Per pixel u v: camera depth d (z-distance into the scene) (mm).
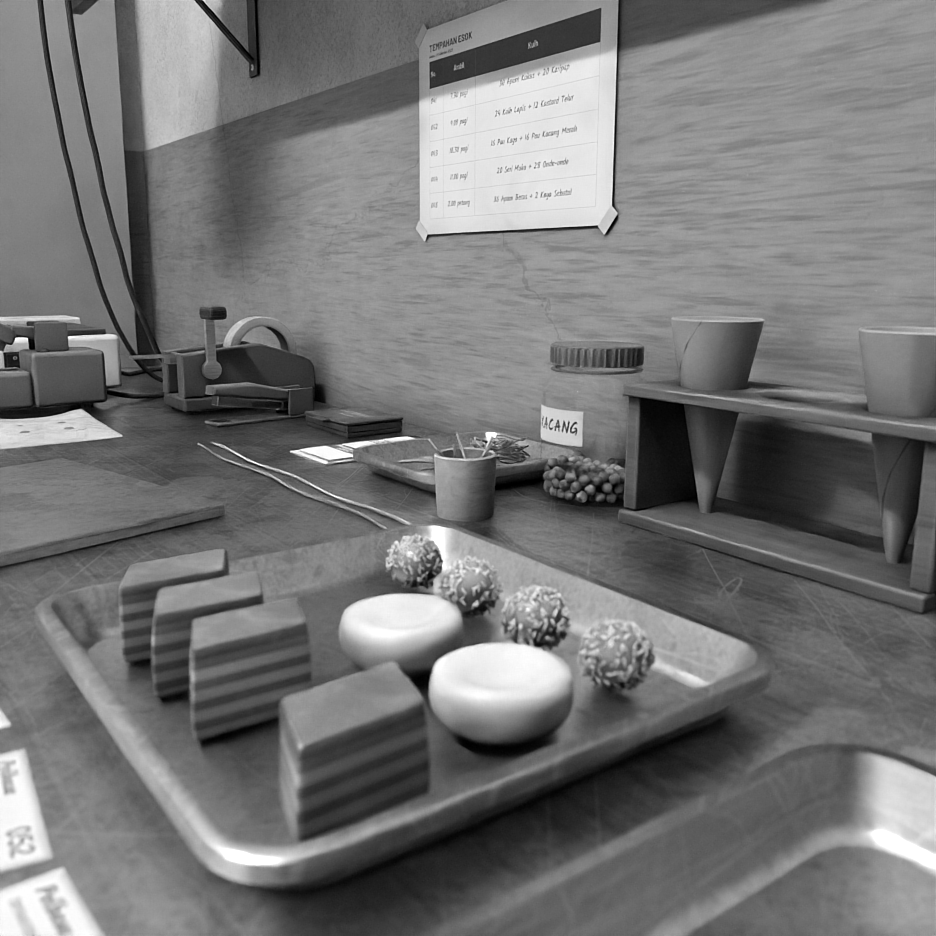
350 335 1173
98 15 1612
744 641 382
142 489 707
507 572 503
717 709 337
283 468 832
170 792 269
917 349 485
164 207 1681
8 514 633
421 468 827
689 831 257
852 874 270
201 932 247
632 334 778
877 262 595
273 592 496
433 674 348
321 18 1139
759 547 565
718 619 474
